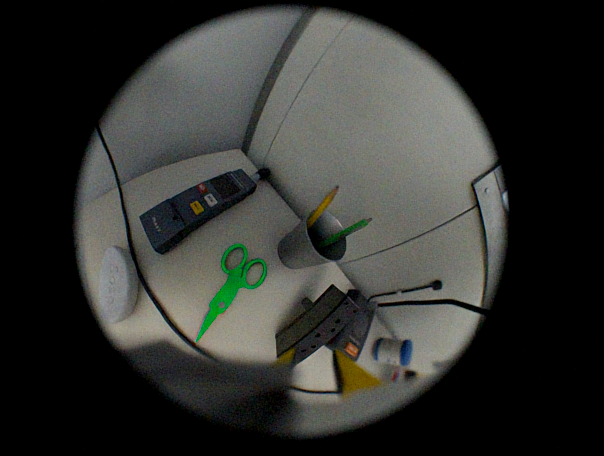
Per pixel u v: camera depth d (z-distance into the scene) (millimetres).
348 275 274
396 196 139
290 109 170
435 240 115
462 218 75
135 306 62
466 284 76
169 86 76
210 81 119
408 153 103
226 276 150
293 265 182
